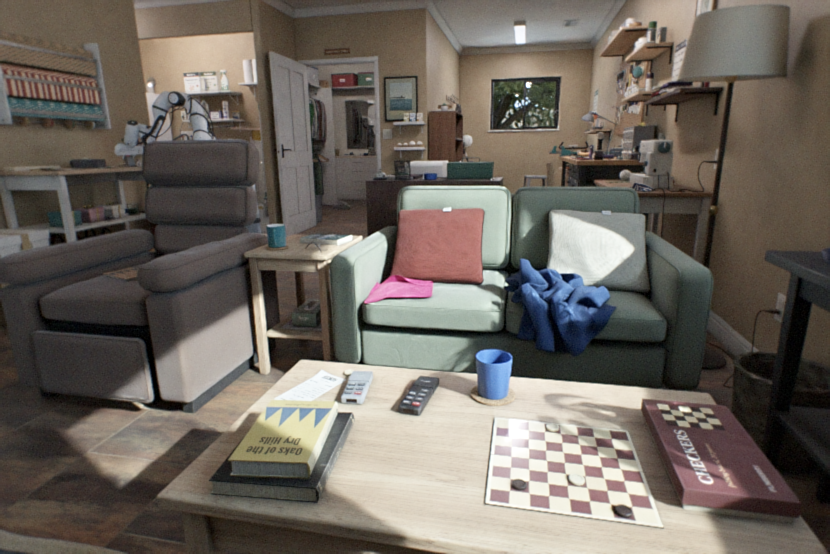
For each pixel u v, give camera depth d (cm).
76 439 178.2
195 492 81.1
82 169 339.2
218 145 239.0
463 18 659.2
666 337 177.2
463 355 193.3
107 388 190.0
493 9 618.5
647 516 74.0
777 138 211.4
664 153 295.4
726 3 272.5
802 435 126.0
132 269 220.1
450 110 628.6
